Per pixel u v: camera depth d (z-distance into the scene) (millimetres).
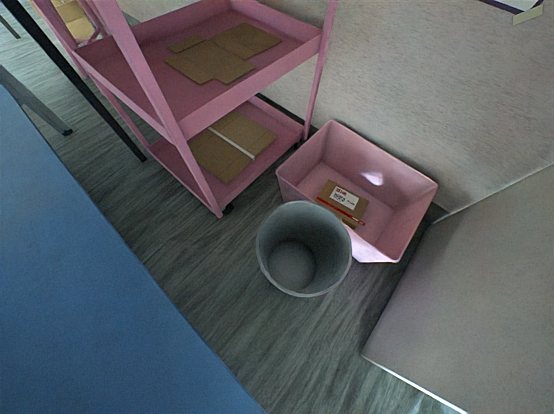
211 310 619
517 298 303
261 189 820
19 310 394
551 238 318
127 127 941
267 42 566
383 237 700
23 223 476
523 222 389
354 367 569
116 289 422
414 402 537
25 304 400
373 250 546
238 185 685
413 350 416
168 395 349
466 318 359
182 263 678
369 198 819
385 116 623
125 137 734
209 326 599
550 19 321
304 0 550
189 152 395
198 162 762
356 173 807
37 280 421
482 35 383
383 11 457
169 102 443
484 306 343
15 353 363
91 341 378
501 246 398
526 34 347
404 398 540
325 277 540
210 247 705
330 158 848
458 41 410
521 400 222
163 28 554
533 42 348
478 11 366
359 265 700
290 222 591
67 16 1138
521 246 358
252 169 772
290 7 587
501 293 332
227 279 662
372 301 650
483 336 310
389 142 673
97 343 377
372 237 744
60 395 340
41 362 359
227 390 356
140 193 788
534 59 360
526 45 355
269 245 630
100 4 188
